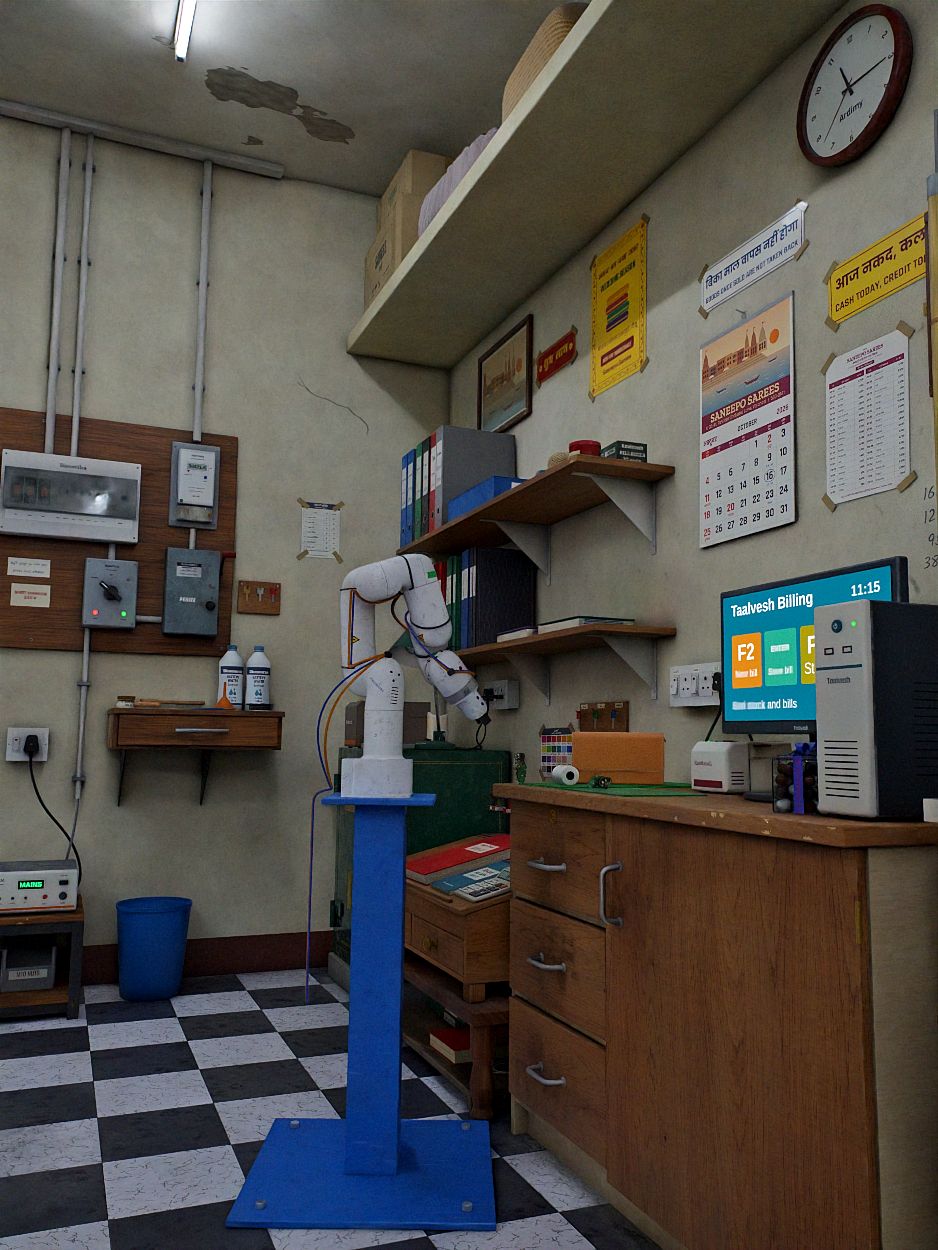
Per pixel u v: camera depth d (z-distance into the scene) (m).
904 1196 1.233
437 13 3.024
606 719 2.751
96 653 3.478
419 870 2.645
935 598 1.756
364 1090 1.931
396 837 1.983
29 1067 2.546
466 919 2.291
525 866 2.131
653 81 2.296
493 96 3.404
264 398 3.789
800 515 2.088
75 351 3.549
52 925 2.977
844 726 1.336
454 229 2.967
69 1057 2.625
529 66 2.555
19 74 3.341
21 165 3.543
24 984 3.017
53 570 3.435
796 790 1.416
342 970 3.369
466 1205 1.777
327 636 3.792
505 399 3.535
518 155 2.590
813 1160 1.302
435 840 3.203
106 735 3.465
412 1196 1.830
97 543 3.496
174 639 3.562
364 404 3.938
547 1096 1.985
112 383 3.586
